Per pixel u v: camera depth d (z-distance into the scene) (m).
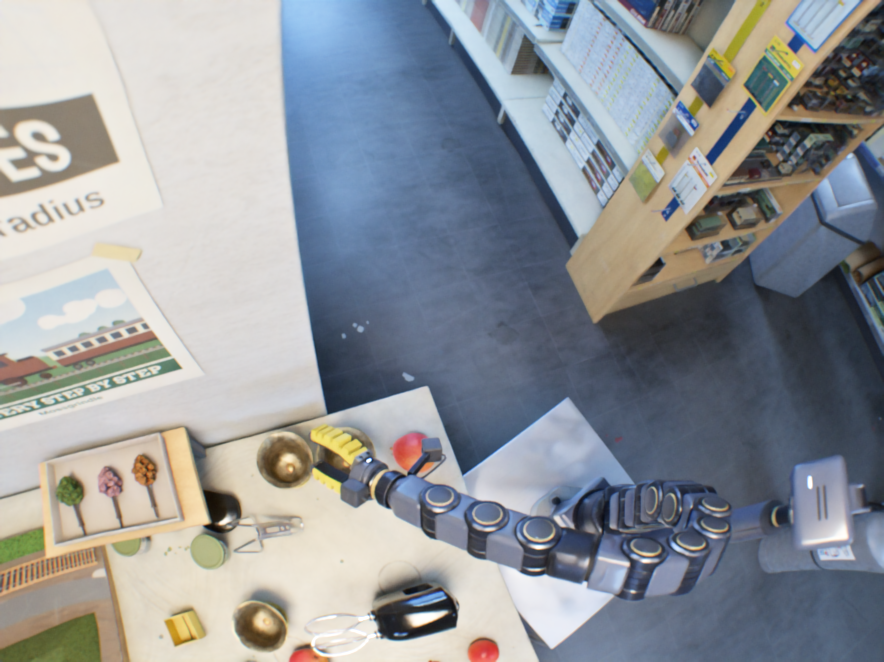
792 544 0.411
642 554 0.433
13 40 0.176
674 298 2.226
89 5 0.175
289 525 0.835
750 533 0.560
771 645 1.583
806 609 1.675
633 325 2.117
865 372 2.347
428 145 2.326
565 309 2.084
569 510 0.879
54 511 0.586
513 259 2.138
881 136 2.041
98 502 0.625
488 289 2.054
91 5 0.176
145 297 0.407
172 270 0.396
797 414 2.106
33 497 0.722
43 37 0.178
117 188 0.284
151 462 0.667
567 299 2.106
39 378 0.430
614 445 1.872
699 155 1.294
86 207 0.281
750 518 0.564
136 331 0.447
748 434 2.004
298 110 2.289
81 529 0.598
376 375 1.819
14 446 0.552
